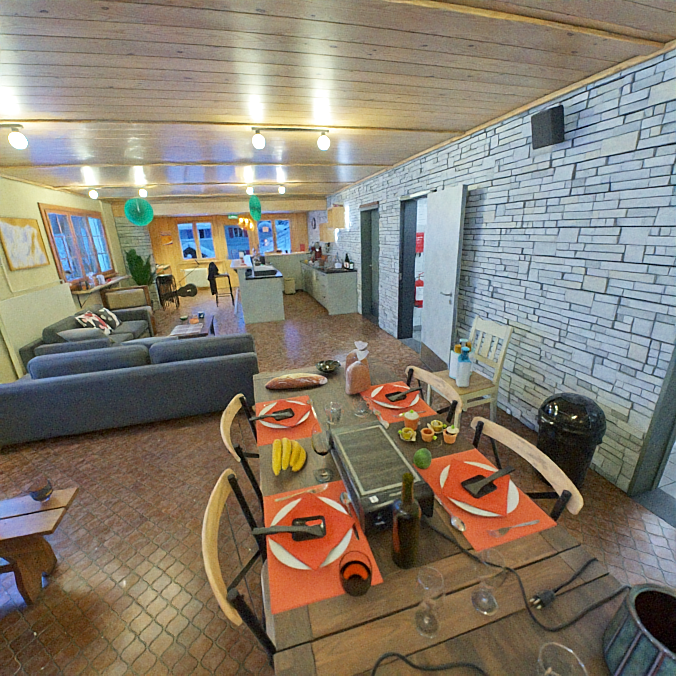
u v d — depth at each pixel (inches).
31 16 46.43
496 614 30.46
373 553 37.07
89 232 232.35
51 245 183.96
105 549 71.57
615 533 70.00
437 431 58.27
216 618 57.73
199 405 119.00
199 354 119.16
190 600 60.86
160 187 216.54
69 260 202.51
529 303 102.73
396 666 27.06
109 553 70.58
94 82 68.21
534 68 70.61
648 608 26.65
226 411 61.92
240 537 73.66
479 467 48.11
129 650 53.22
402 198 172.77
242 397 67.11
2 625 56.87
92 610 59.35
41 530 56.02
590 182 79.34
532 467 91.00
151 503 84.10
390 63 66.93
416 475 42.54
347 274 258.87
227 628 56.15
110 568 67.26
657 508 75.26
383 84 76.83
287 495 45.93
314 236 399.56
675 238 64.78
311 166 167.31
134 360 114.06
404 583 33.71
